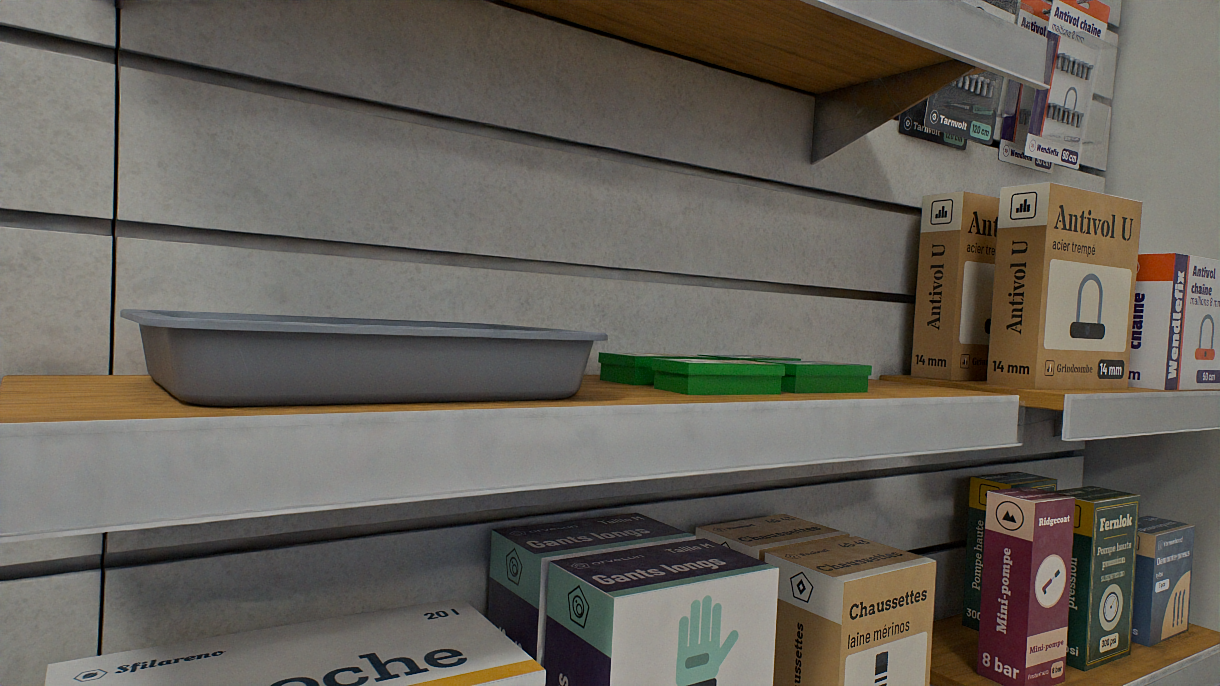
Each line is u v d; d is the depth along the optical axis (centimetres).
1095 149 115.7
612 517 68.8
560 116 65.8
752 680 56.4
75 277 47.9
